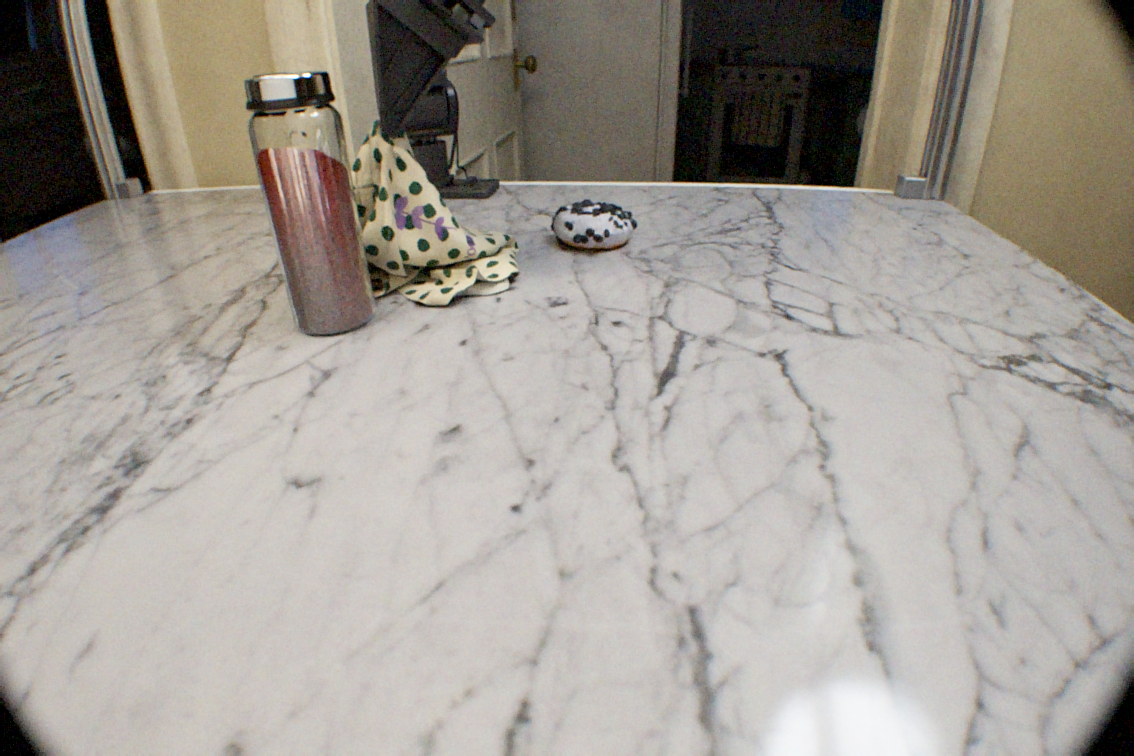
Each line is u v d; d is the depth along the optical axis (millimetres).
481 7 368
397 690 178
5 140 2041
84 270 554
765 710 169
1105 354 355
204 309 450
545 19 1788
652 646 191
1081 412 298
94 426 307
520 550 229
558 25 1792
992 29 647
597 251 546
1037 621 187
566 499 254
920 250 539
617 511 247
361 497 258
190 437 298
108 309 458
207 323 426
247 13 790
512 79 1644
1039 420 293
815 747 158
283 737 163
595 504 251
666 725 167
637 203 699
